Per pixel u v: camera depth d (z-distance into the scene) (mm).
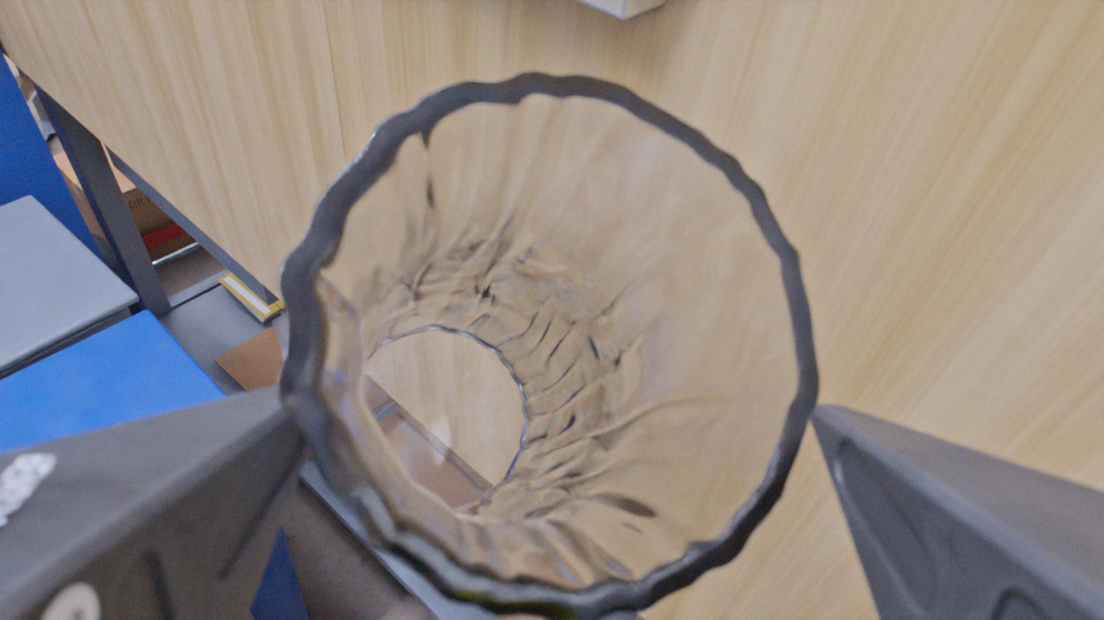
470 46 286
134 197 1596
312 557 1245
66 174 1597
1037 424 204
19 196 963
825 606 316
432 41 301
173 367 760
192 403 729
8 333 771
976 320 201
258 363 1285
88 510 52
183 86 519
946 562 64
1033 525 58
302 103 407
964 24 165
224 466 66
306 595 1196
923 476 70
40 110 2084
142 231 1657
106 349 768
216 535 67
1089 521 59
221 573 68
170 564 57
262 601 862
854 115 195
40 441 680
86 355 760
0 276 831
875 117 191
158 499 56
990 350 202
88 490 56
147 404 723
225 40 434
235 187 552
